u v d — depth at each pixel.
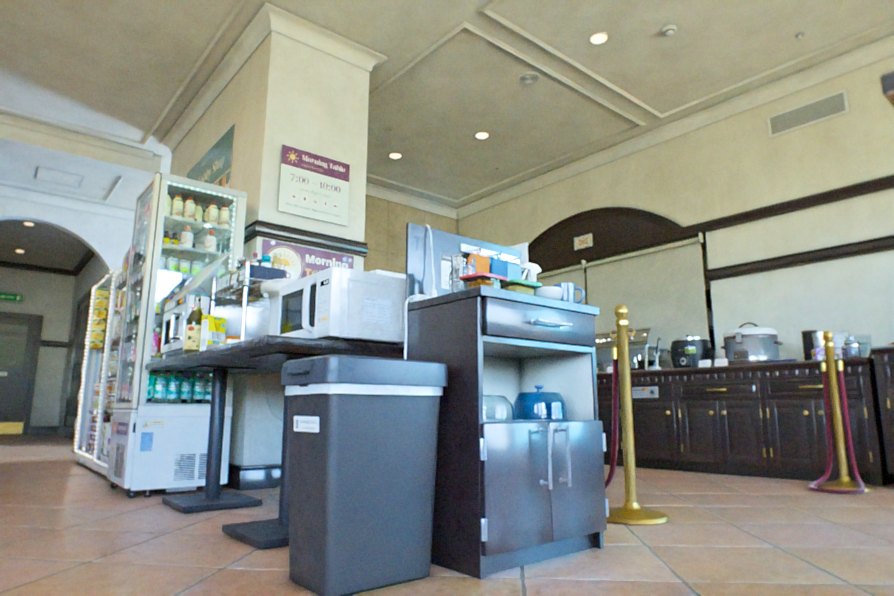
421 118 5.475
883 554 1.857
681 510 2.738
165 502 2.859
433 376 1.707
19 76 4.734
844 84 4.468
